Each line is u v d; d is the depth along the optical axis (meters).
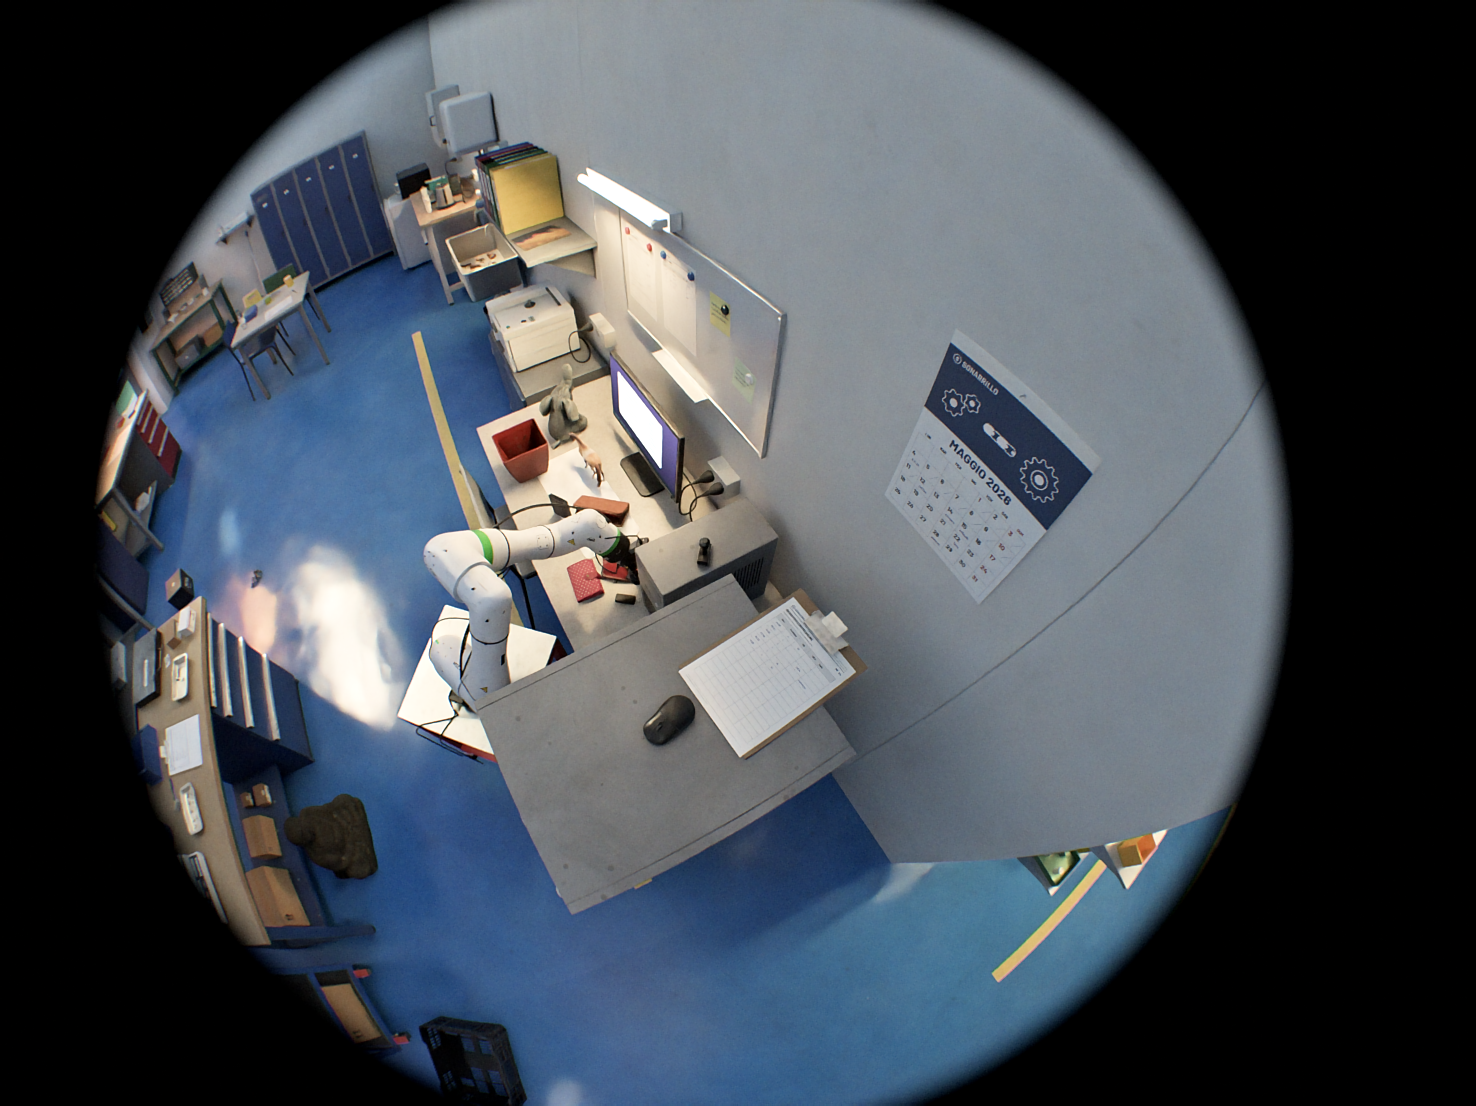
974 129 0.455
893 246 0.714
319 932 1.247
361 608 2.534
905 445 0.928
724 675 1.023
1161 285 0.354
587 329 2.206
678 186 1.158
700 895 1.854
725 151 0.926
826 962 1.671
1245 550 0.363
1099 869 1.724
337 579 2.629
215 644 1.587
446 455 3.123
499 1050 1.287
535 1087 1.269
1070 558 0.671
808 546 1.465
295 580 2.618
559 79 1.363
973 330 0.665
